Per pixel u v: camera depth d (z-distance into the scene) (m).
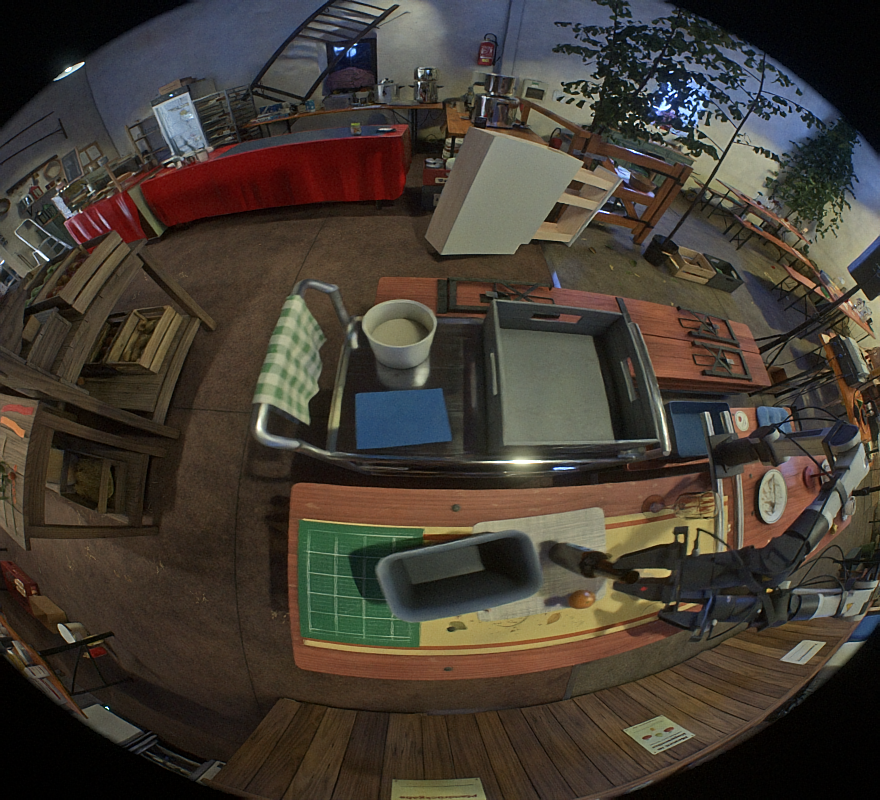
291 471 1.267
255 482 1.234
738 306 1.907
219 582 1.005
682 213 2.637
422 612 0.340
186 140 2.125
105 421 1.293
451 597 0.374
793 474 0.540
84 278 0.631
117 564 0.938
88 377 1.201
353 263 1.803
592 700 0.642
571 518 0.519
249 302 1.660
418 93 1.959
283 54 1.205
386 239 1.917
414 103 2.005
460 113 1.922
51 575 0.731
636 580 0.276
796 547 0.144
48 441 0.565
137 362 1.089
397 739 0.466
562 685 0.789
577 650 0.387
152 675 0.572
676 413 0.920
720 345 1.246
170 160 1.403
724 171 2.287
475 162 1.113
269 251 1.868
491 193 1.299
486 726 0.566
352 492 0.535
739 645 0.599
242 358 1.495
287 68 1.479
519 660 0.384
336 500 0.527
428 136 2.833
